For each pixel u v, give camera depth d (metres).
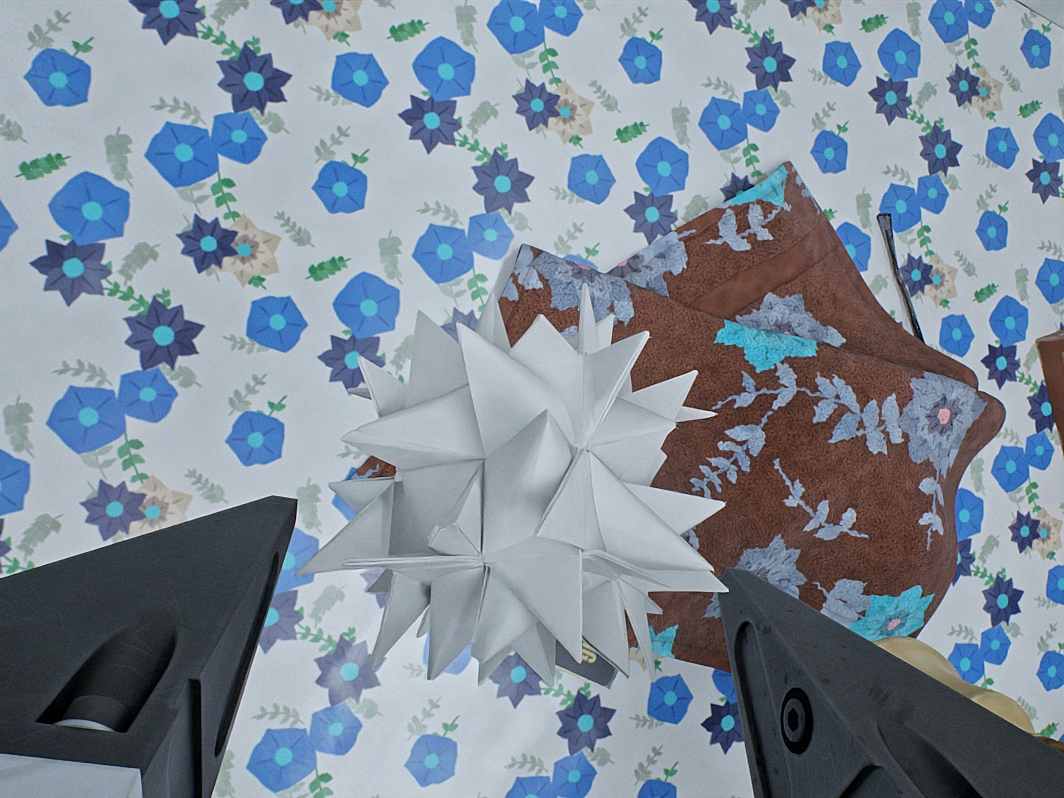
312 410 0.445
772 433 0.486
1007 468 0.589
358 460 0.451
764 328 0.517
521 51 0.484
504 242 0.479
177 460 0.424
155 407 0.421
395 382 0.128
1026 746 0.099
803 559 0.506
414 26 0.465
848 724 0.095
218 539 0.108
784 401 0.487
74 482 0.409
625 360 0.113
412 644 0.459
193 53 0.430
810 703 0.103
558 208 0.490
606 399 0.115
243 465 0.433
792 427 0.482
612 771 0.493
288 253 0.442
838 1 0.553
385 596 0.455
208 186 0.431
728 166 0.525
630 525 0.115
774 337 0.502
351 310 0.452
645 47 0.509
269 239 0.440
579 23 0.496
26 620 0.082
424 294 0.464
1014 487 0.591
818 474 0.482
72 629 0.082
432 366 0.132
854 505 0.492
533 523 0.111
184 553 0.103
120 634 0.084
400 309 0.460
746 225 0.508
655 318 0.487
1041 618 0.596
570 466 0.110
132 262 0.419
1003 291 0.591
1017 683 0.589
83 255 0.412
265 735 0.434
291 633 0.439
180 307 0.426
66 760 0.065
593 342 0.128
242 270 0.435
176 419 0.424
